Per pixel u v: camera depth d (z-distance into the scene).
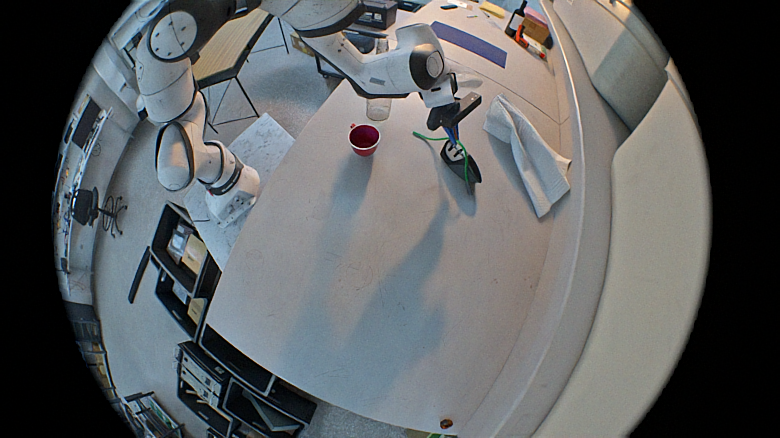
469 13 0.984
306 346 0.531
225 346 1.237
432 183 0.657
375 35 1.248
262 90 1.897
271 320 0.541
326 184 0.640
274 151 0.707
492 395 0.485
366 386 0.512
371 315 0.564
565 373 0.095
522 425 0.085
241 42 1.130
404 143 0.684
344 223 0.617
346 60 0.350
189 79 0.232
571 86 0.169
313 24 0.211
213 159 0.430
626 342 0.054
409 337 0.553
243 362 1.204
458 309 0.577
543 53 0.893
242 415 0.961
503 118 0.643
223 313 0.531
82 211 0.596
